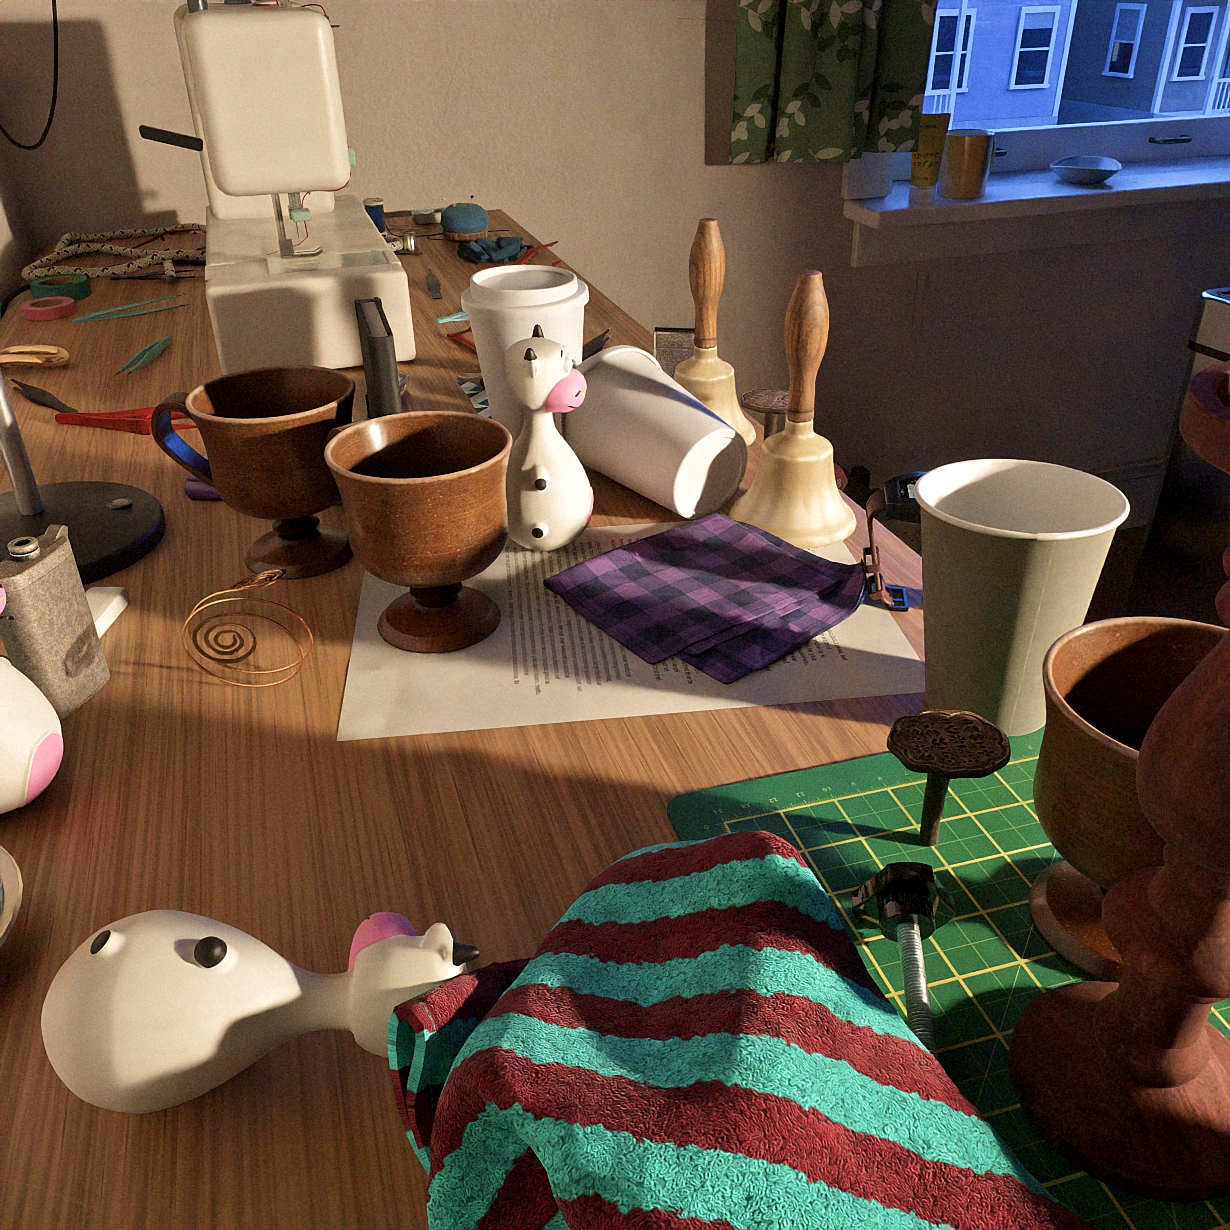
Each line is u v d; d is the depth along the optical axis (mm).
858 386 2005
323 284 950
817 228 1831
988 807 472
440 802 484
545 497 649
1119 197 1852
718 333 1869
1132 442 2272
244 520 734
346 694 556
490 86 1574
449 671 573
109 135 1461
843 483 1827
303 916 428
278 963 348
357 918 426
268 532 701
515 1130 284
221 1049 329
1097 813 356
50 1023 327
